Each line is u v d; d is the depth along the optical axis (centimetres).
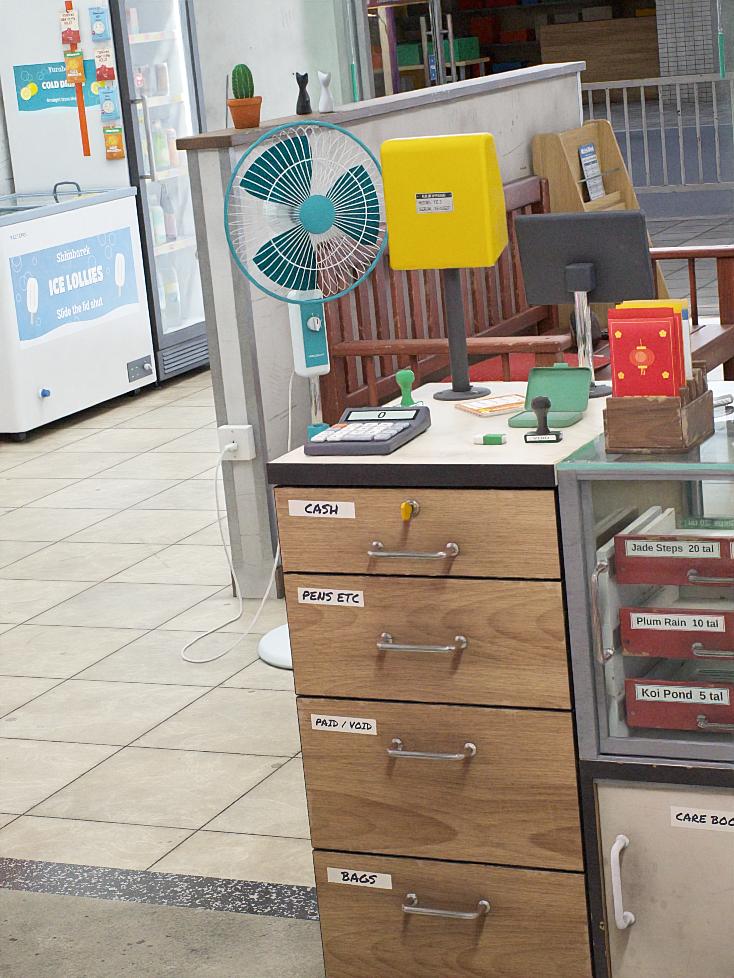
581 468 286.2
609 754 296.4
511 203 703.0
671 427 285.1
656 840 295.2
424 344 574.6
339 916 318.6
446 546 296.7
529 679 296.5
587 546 289.1
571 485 287.2
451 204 329.7
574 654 292.9
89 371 860.2
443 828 307.8
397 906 314.0
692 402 287.2
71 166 903.3
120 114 888.2
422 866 310.7
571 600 291.1
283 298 502.0
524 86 733.8
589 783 296.4
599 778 295.6
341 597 305.5
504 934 307.7
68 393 847.1
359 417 317.8
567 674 294.0
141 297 894.5
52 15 890.1
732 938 293.9
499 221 331.5
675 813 293.0
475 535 294.8
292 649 311.1
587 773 296.2
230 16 1021.2
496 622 296.6
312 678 310.9
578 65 774.4
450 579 297.9
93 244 861.8
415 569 299.8
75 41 886.8
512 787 301.6
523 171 733.8
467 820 305.8
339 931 319.2
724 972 295.6
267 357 572.9
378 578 302.5
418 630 301.9
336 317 589.2
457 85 693.0
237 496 576.7
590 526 288.3
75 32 885.2
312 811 316.2
